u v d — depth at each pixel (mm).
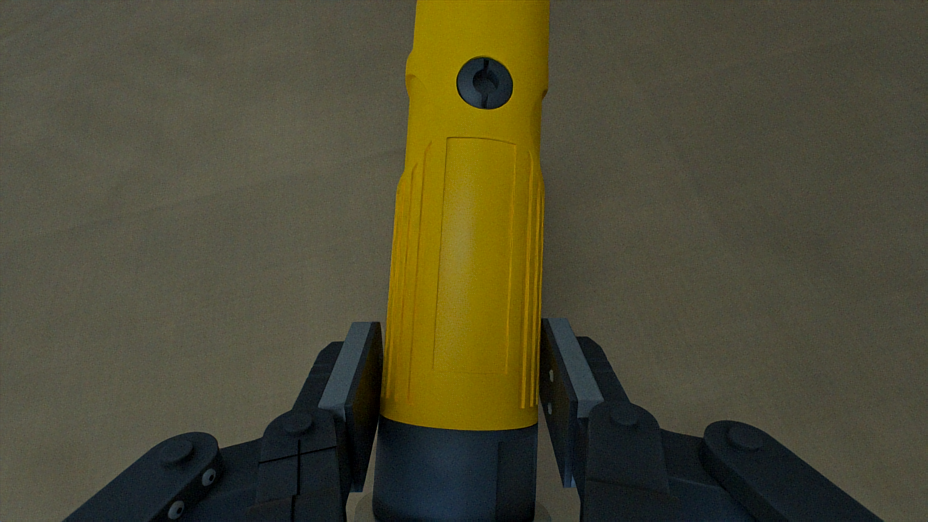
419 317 111
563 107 276
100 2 399
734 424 86
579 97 278
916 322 194
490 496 103
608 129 264
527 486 115
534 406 115
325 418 89
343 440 93
